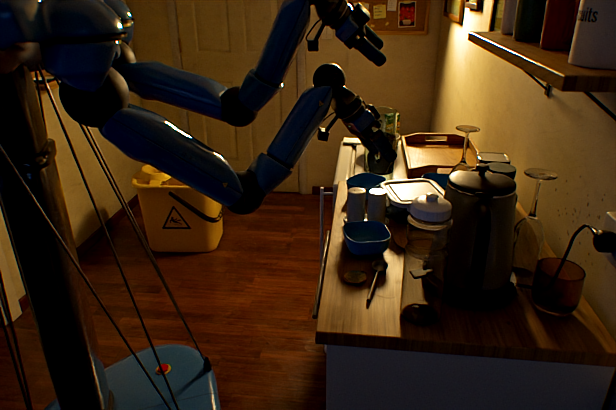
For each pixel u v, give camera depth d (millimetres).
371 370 839
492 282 859
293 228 3014
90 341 1221
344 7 1004
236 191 996
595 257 902
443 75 2746
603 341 785
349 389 863
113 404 1375
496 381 814
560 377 794
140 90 1166
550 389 807
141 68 1152
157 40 3202
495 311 860
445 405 850
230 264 2630
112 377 1510
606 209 869
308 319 2187
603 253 815
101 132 845
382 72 3102
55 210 1055
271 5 3029
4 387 1832
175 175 934
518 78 1398
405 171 1570
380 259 1028
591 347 773
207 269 2585
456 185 840
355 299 898
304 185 3476
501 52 916
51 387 1830
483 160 1261
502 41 999
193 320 2190
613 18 633
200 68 3244
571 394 805
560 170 1077
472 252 843
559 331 809
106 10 770
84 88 775
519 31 987
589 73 632
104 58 764
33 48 882
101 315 2230
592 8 651
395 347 807
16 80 933
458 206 839
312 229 2998
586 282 934
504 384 815
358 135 1116
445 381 828
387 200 1175
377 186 1282
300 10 987
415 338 797
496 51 951
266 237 2909
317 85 1053
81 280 1201
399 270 988
